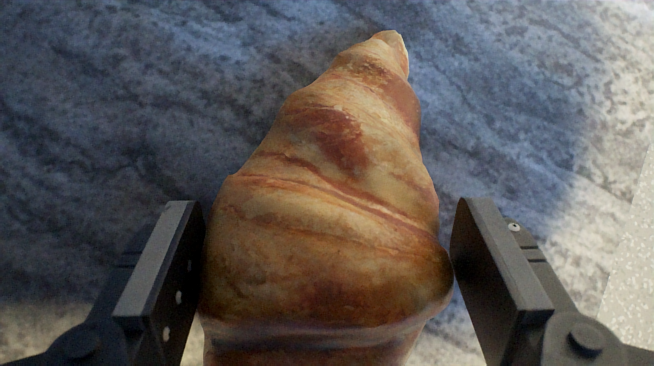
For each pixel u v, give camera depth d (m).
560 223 0.142
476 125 0.146
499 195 0.142
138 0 0.141
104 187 0.128
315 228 0.091
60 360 0.068
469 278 0.102
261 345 0.093
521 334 0.079
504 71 0.151
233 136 0.135
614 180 0.147
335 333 0.089
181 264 0.094
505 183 0.143
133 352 0.074
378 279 0.091
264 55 0.142
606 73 0.156
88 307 0.121
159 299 0.081
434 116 0.144
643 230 0.149
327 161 0.104
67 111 0.131
